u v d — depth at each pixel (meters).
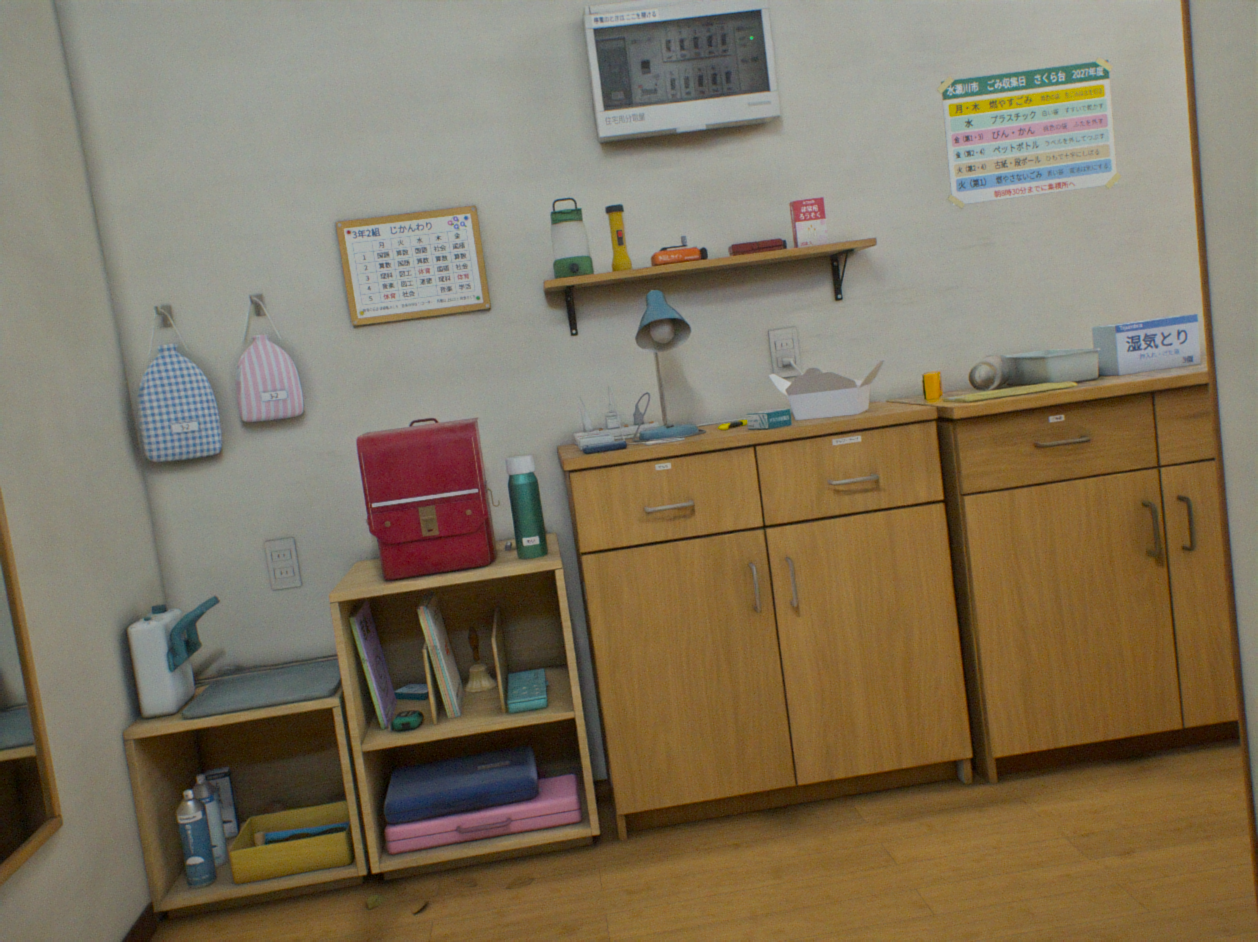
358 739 2.576
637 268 2.796
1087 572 2.676
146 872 2.560
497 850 2.628
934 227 3.026
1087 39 3.019
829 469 2.620
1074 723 2.706
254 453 2.918
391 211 2.895
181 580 2.930
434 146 2.891
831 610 2.650
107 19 2.796
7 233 2.319
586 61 2.907
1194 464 2.676
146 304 2.862
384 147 2.880
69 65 2.797
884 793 2.749
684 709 2.639
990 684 2.679
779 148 2.971
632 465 2.577
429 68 2.873
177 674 2.639
